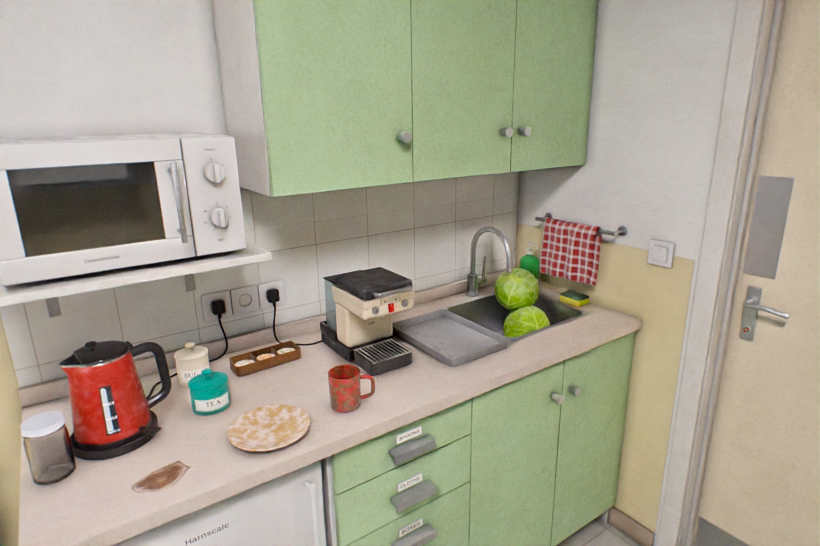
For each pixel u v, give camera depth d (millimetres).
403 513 1403
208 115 1462
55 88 1254
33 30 1207
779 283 1551
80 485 1060
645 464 1950
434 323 1840
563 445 1778
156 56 1358
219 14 1365
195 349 1458
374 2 1315
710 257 1612
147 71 1354
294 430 1220
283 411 1291
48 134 1266
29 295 985
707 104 1553
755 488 1714
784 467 1630
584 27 1764
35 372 1360
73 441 1174
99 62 1292
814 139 1421
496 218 2190
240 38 1270
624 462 2027
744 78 1451
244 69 1285
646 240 1790
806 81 1413
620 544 2027
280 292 1699
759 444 1679
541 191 2131
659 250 1740
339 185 1374
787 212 1502
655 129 1696
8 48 1189
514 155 1712
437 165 1542
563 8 1689
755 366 1648
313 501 1188
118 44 1306
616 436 1973
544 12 1647
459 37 1485
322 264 1769
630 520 2039
